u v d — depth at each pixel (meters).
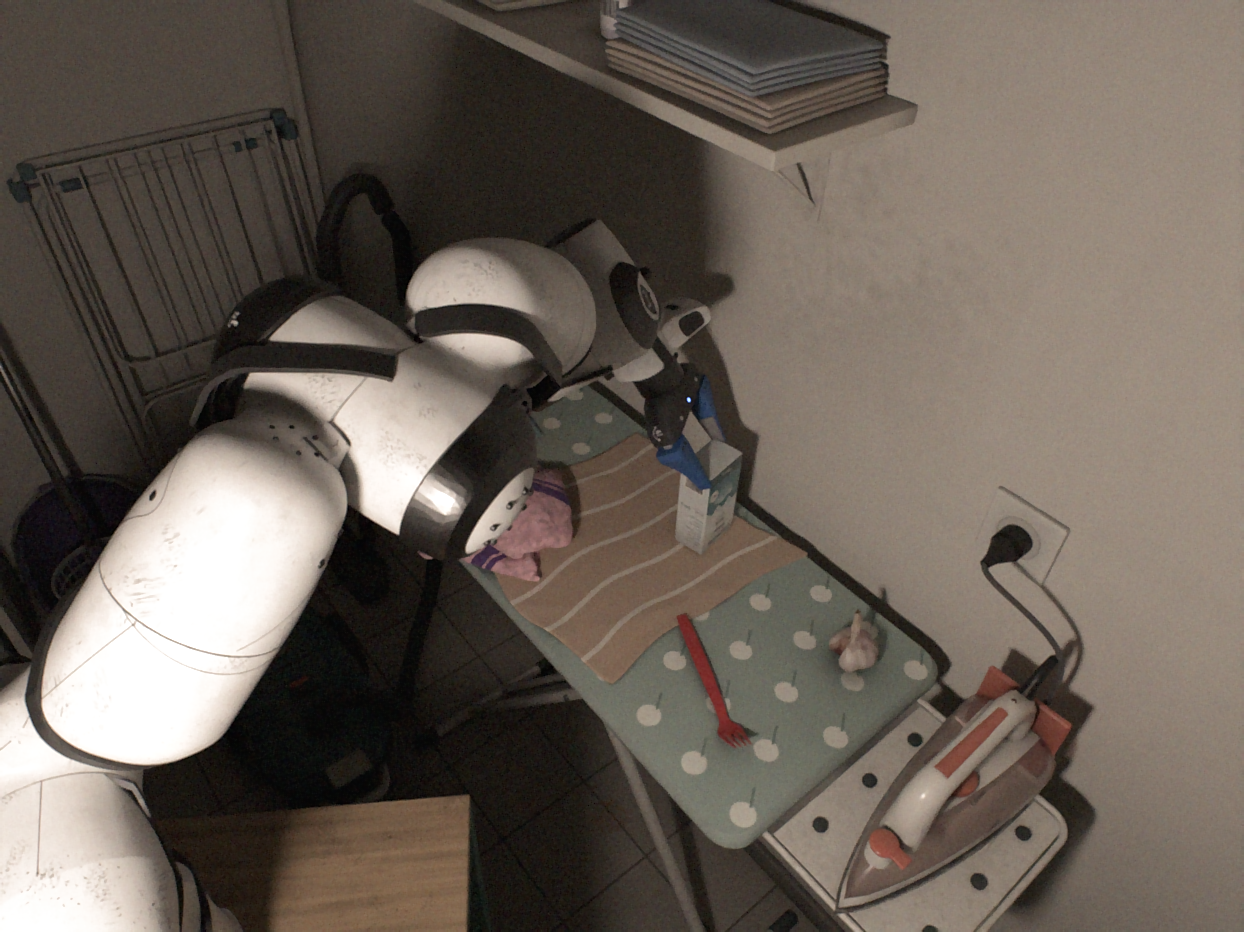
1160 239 0.738
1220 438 0.765
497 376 0.576
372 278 2.168
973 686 1.120
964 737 0.856
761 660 1.070
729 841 0.907
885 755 1.005
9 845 0.493
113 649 0.468
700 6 0.891
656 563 1.180
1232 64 0.651
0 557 2.101
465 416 0.538
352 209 2.091
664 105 0.841
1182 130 0.694
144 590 0.463
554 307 0.614
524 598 1.126
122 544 0.473
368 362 0.530
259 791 1.850
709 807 0.928
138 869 0.510
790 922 1.671
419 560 2.344
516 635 2.175
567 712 2.020
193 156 1.947
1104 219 0.767
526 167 1.441
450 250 0.584
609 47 0.892
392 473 0.524
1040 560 0.951
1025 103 0.780
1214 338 0.736
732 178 1.093
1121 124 0.726
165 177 1.951
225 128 1.977
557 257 0.666
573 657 1.063
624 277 0.900
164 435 2.271
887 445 1.071
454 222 1.714
